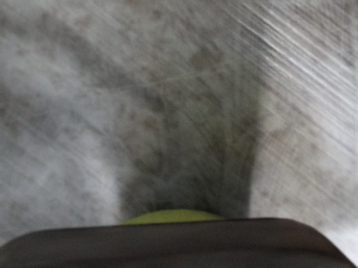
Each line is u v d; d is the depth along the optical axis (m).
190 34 0.259
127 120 0.272
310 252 0.102
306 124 0.262
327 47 0.253
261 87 0.261
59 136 0.278
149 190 0.279
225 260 0.101
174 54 0.262
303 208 0.271
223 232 0.116
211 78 0.263
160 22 0.260
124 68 0.267
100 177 0.280
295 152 0.266
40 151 0.281
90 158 0.279
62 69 0.270
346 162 0.264
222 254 0.101
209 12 0.256
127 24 0.262
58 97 0.274
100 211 0.285
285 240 0.109
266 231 0.116
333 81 0.256
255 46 0.257
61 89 0.273
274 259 0.101
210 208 0.277
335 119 0.260
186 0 0.256
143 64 0.265
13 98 0.277
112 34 0.264
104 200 0.283
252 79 0.261
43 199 0.287
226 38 0.258
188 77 0.264
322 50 0.254
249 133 0.266
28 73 0.273
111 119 0.273
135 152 0.275
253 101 0.263
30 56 0.271
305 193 0.270
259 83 0.261
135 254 0.102
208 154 0.271
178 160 0.274
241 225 0.121
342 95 0.257
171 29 0.260
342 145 0.262
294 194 0.270
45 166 0.283
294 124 0.263
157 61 0.264
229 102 0.264
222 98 0.264
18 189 0.287
